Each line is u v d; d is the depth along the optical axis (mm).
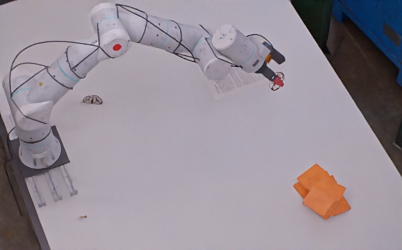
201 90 3706
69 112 3650
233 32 3149
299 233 3339
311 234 3336
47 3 3979
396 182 3456
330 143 3558
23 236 4205
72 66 3043
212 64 3180
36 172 3451
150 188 3451
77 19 3925
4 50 3833
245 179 3470
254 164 3507
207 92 3700
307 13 4475
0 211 4280
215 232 3344
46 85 3081
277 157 3524
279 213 3386
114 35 2984
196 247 3311
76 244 3320
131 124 3615
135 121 3623
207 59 3188
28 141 3343
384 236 3328
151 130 3599
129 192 3442
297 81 3728
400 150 4451
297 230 3346
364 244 3310
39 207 3402
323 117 3627
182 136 3582
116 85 3724
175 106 3663
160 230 3351
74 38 3865
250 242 3320
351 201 3412
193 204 3411
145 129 3602
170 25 3168
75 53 3033
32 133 3301
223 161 3516
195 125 3610
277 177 3474
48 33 3882
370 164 3502
